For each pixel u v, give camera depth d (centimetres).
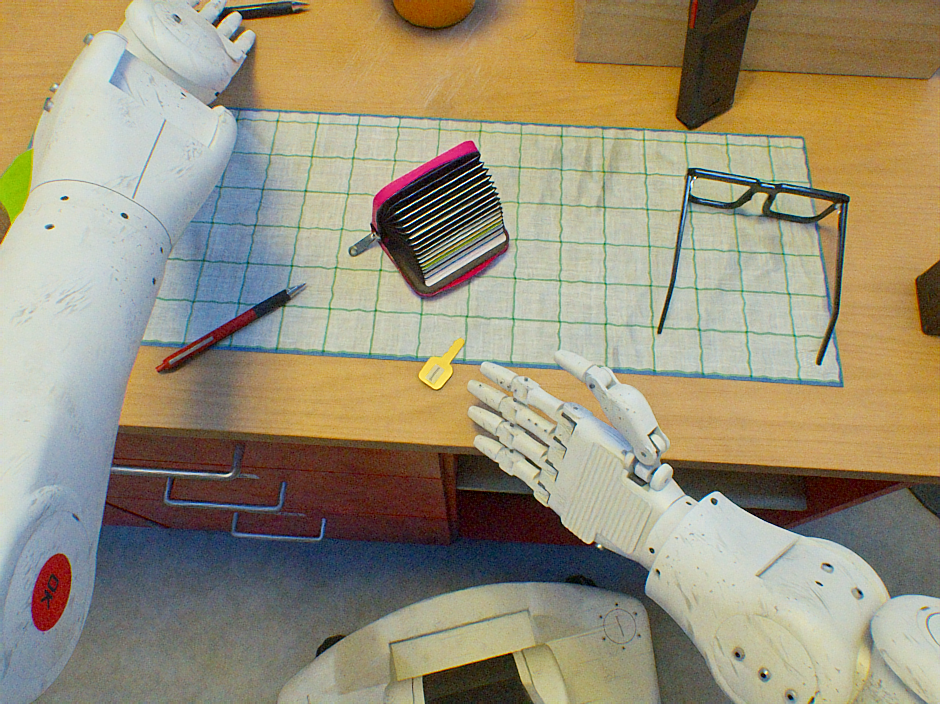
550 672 77.6
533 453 51.8
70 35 73.8
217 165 44.9
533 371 59.1
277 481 85.9
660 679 133.1
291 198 65.7
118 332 35.5
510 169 67.0
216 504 85.0
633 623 101.8
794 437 56.9
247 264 63.0
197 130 45.1
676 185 66.3
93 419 32.5
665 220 64.8
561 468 49.5
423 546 142.7
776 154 67.7
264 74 71.7
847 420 57.4
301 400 58.1
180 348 59.9
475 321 60.8
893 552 142.2
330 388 58.5
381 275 62.5
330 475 80.7
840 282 58.0
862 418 57.5
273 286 62.1
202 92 49.8
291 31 74.0
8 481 27.2
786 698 35.9
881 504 146.0
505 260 63.1
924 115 69.7
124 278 36.6
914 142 68.4
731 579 38.5
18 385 30.1
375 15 74.9
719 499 43.5
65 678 133.2
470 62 72.4
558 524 134.8
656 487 43.8
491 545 142.7
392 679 101.4
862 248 63.7
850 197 65.9
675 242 63.9
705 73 63.9
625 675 99.1
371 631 106.1
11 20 74.6
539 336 60.2
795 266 62.9
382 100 70.4
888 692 34.5
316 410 57.8
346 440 57.1
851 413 57.7
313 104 70.2
